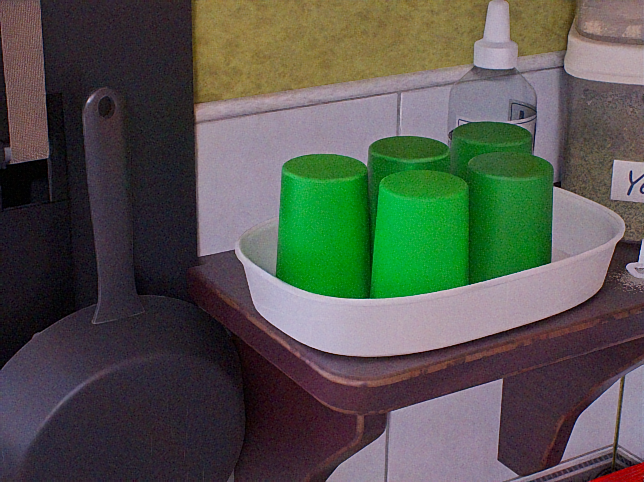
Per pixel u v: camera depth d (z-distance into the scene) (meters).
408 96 0.855
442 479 0.988
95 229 0.715
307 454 0.778
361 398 0.660
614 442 1.083
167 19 0.734
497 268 0.720
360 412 0.663
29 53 0.685
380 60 0.844
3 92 0.698
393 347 0.674
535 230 0.716
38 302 0.747
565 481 1.064
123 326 0.737
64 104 0.718
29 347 0.727
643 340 0.844
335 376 0.662
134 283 0.738
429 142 0.760
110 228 0.715
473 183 0.718
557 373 0.926
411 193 0.677
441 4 0.855
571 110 0.856
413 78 0.853
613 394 1.061
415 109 0.862
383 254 0.692
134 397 0.737
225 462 0.800
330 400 0.667
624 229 0.753
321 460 0.764
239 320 0.741
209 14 0.770
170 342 0.744
